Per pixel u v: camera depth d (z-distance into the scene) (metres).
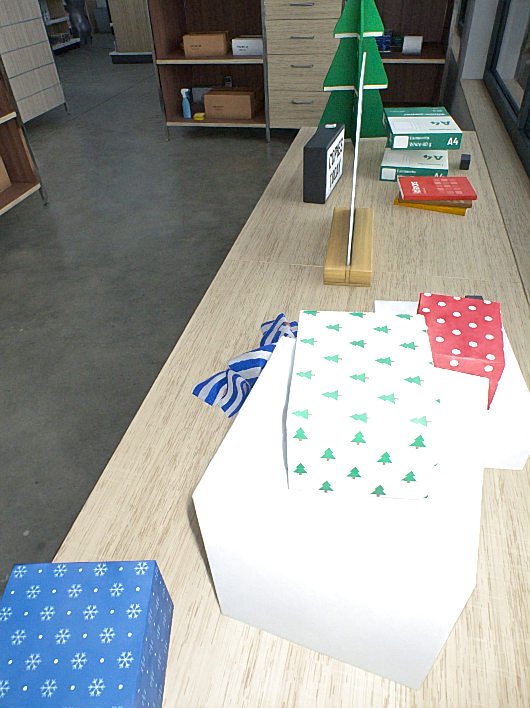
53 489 1.299
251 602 0.540
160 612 0.542
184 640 0.581
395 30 3.328
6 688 0.444
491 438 0.702
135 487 0.749
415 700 0.524
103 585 0.515
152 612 0.510
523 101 1.762
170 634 0.584
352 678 0.543
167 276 2.102
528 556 0.639
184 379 0.929
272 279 1.184
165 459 0.787
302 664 0.556
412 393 0.392
